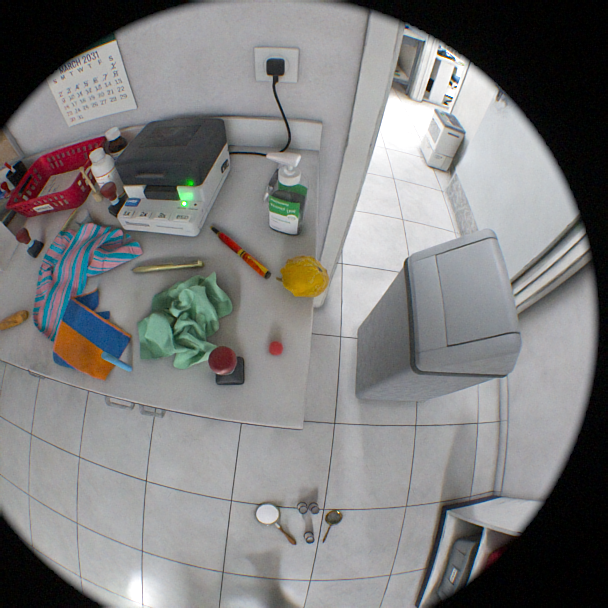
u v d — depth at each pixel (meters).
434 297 0.681
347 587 0.916
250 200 0.533
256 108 0.513
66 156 0.577
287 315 0.447
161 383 0.412
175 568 0.965
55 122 0.484
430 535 0.989
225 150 0.500
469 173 1.404
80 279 0.466
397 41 0.294
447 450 1.151
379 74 0.373
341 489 1.121
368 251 1.548
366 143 0.550
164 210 0.475
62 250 0.489
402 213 1.658
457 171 1.556
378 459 1.163
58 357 0.410
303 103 0.488
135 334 0.440
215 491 1.127
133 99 0.468
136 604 0.843
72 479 1.109
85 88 0.406
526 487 0.791
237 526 1.065
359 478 1.135
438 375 0.688
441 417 1.215
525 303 1.022
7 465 1.088
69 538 0.969
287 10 0.275
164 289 0.467
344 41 0.326
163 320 0.400
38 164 0.565
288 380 0.412
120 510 1.069
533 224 0.874
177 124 0.443
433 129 1.633
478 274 0.590
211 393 0.407
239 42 0.353
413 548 0.972
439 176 1.825
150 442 1.204
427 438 1.183
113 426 1.225
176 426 1.234
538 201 0.806
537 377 0.941
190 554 1.002
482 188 1.284
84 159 0.596
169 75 0.422
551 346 0.866
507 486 0.936
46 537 0.945
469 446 1.147
